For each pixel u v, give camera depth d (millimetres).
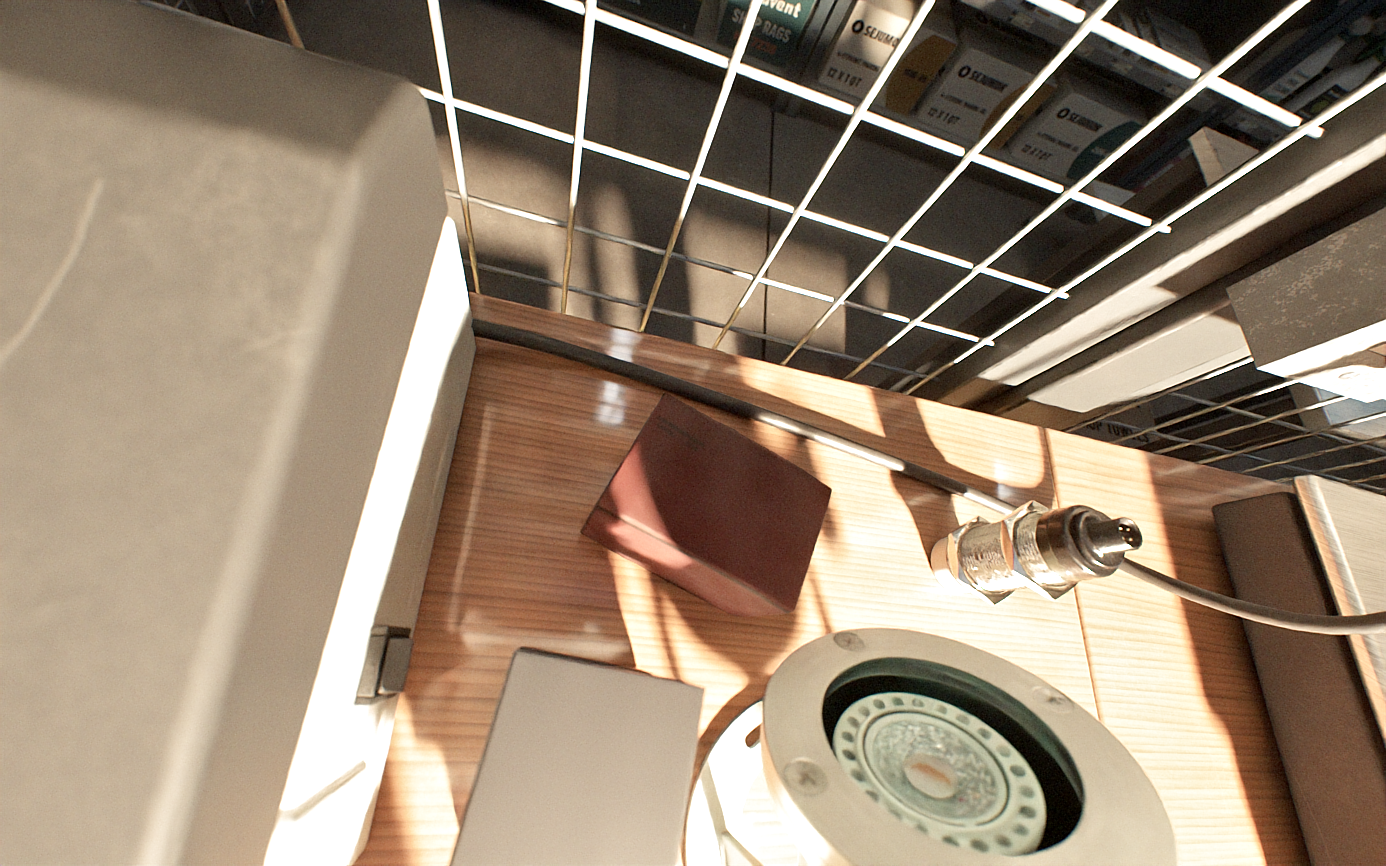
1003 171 215
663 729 115
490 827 101
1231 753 270
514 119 212
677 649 208
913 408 289
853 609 236
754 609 191
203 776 69
